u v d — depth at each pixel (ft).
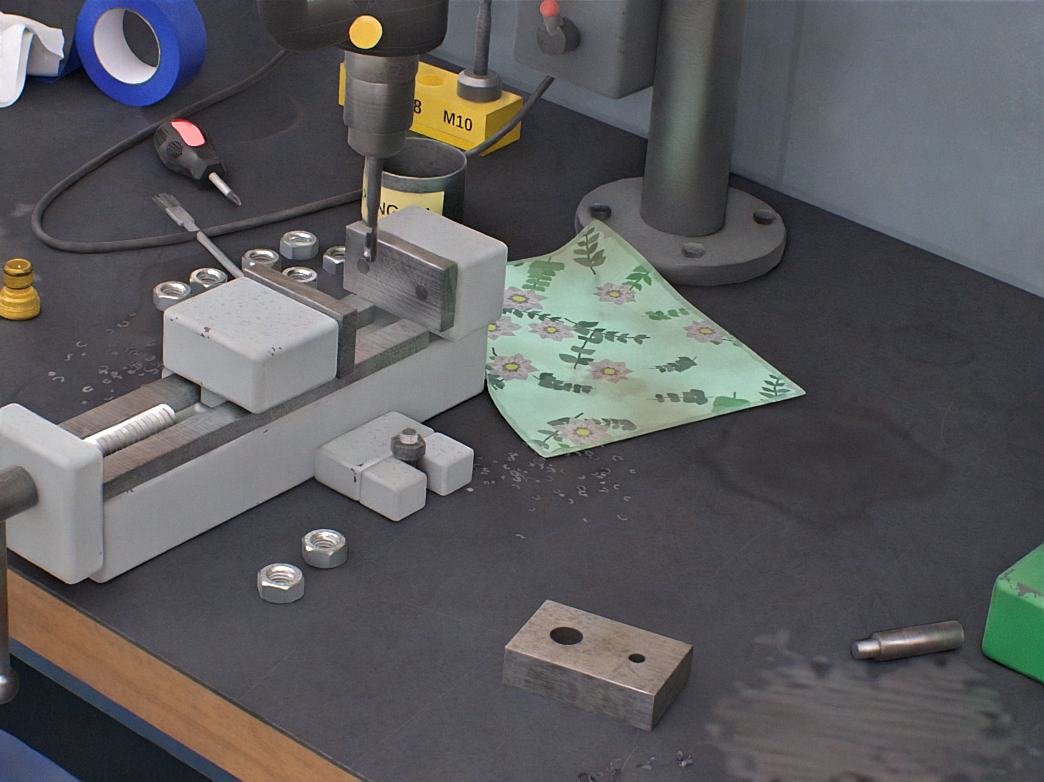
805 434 5.254
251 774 4.392
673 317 5.626
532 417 5.216
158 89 6.345
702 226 5.864
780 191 6.261
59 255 5.690
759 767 4.300
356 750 4.263
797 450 5.197
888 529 4.966
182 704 4.452
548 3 5.695
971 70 5.810
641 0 5.698
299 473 4.929
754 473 5.109
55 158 6.114
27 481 4.475
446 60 6.808
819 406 5.356
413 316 5.098
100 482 4.485
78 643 4.590
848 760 4.324
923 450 5.232
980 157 5.870
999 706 4.491
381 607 4.623
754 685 4.499
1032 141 5.769
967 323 5.723
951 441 5.272
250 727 4.351
